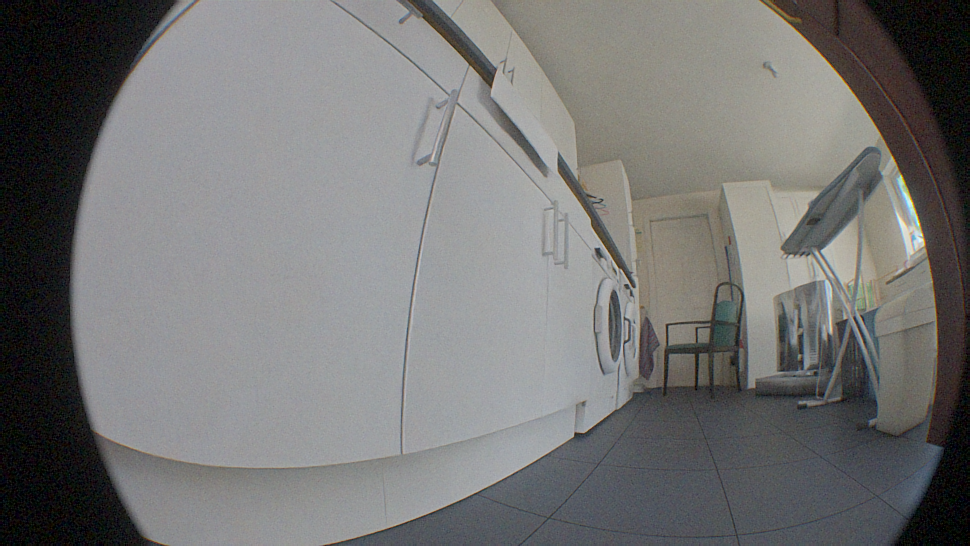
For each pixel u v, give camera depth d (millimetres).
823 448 382
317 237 246
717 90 1577
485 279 507
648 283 3251
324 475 249
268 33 127
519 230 627
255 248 183
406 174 356
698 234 3066
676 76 1591
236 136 145
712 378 1745
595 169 2674
